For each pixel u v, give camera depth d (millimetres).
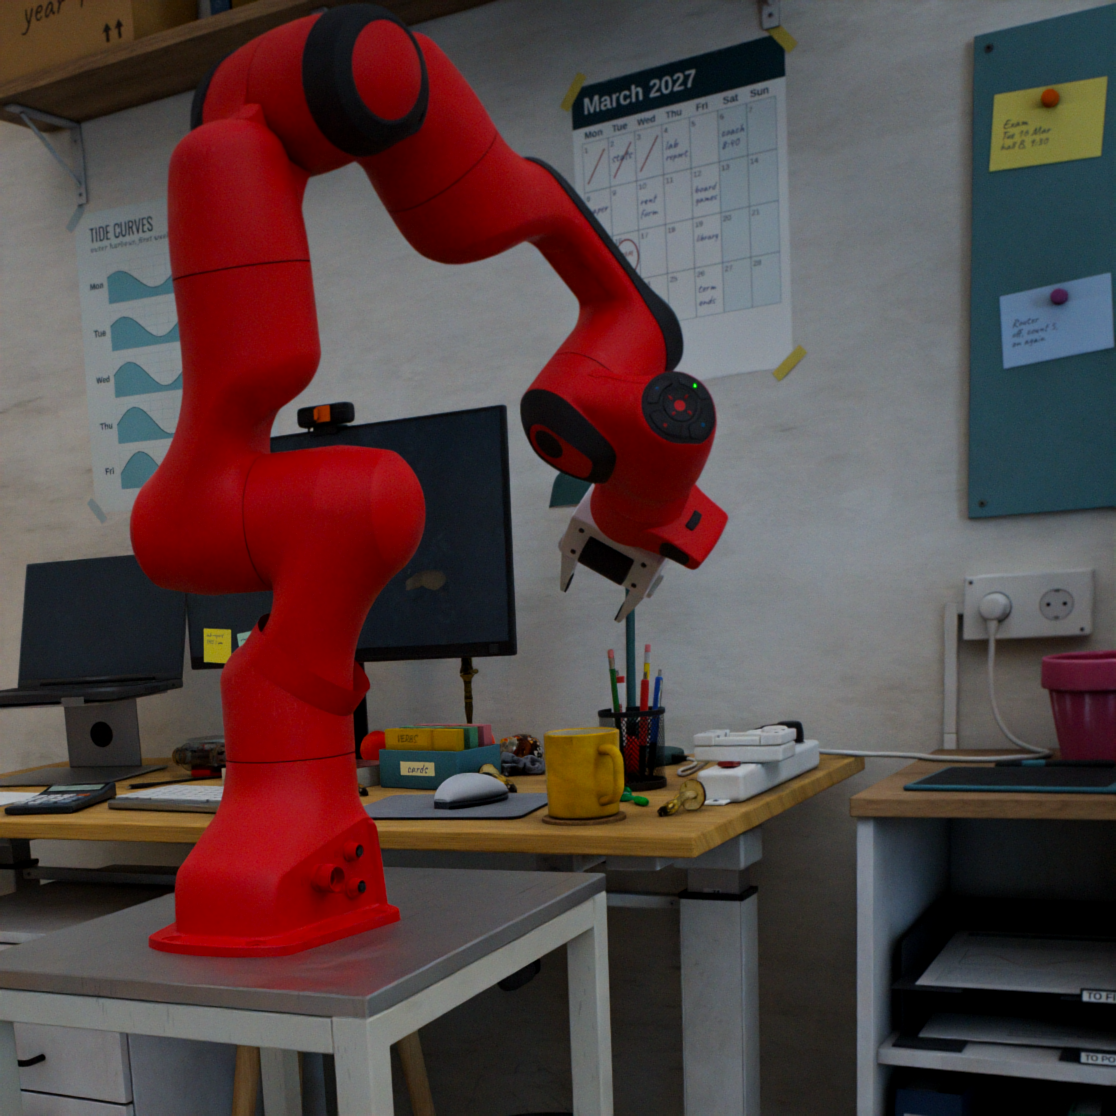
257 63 1229
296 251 1229
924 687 2174
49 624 2737
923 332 2085
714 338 2229
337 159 1244
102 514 2873
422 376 2482
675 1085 2494
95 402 2831
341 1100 1128
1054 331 1992
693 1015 2029
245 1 2317
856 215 2100
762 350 2198
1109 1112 1926
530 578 2453
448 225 1344
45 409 2896
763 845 2340
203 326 1236
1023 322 2009
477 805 1916
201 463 1278
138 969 1235
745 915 1976
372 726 2659
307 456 1269
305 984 1149
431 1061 2732
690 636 2336
